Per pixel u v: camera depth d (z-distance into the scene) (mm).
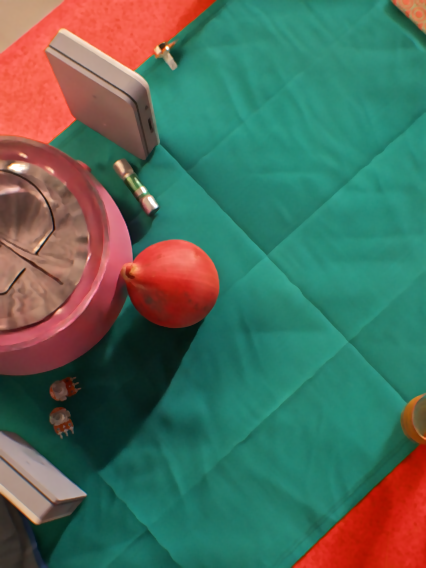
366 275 833
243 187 846
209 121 857
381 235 839
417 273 833
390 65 865
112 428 811
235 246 837
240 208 843
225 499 801
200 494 802
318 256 836
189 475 804
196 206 843
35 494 664
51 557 793
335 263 835
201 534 796
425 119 857
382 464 806
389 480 805
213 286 779
